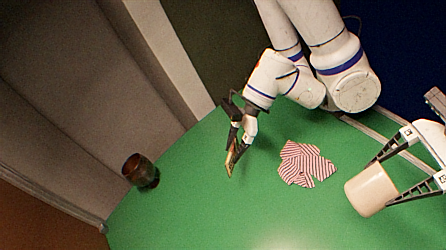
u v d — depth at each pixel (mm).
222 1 601
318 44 442
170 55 638
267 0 371
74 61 563
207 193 765
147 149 1550
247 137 601
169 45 599
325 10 357
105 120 1049
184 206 751
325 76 544
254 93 524
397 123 853
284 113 879
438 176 343
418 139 377
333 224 720
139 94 1165
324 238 706
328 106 822
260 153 812
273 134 841
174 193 771
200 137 858
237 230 718
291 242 704
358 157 798
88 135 988
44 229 368
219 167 799
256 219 729
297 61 586
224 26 715
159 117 1456
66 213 521
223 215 736
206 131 867
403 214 729
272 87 529
